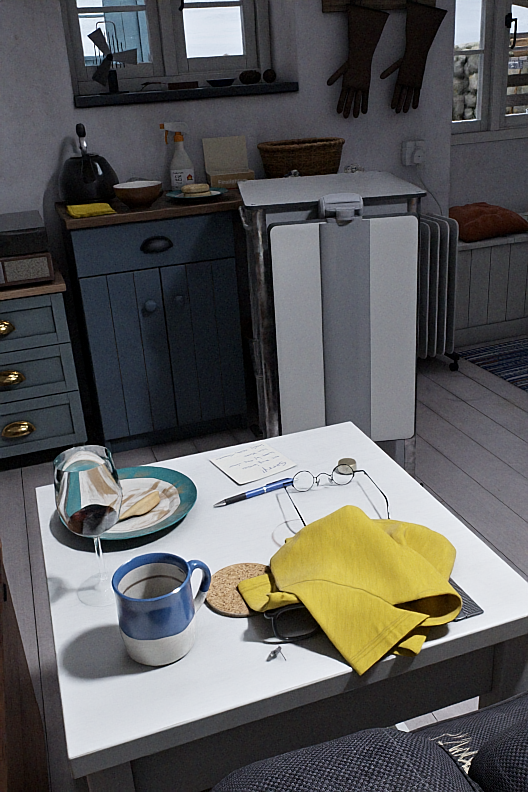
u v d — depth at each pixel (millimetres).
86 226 2198
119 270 2296
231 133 2650
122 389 2439
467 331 3270
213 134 2630
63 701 773
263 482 1159
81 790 1345
